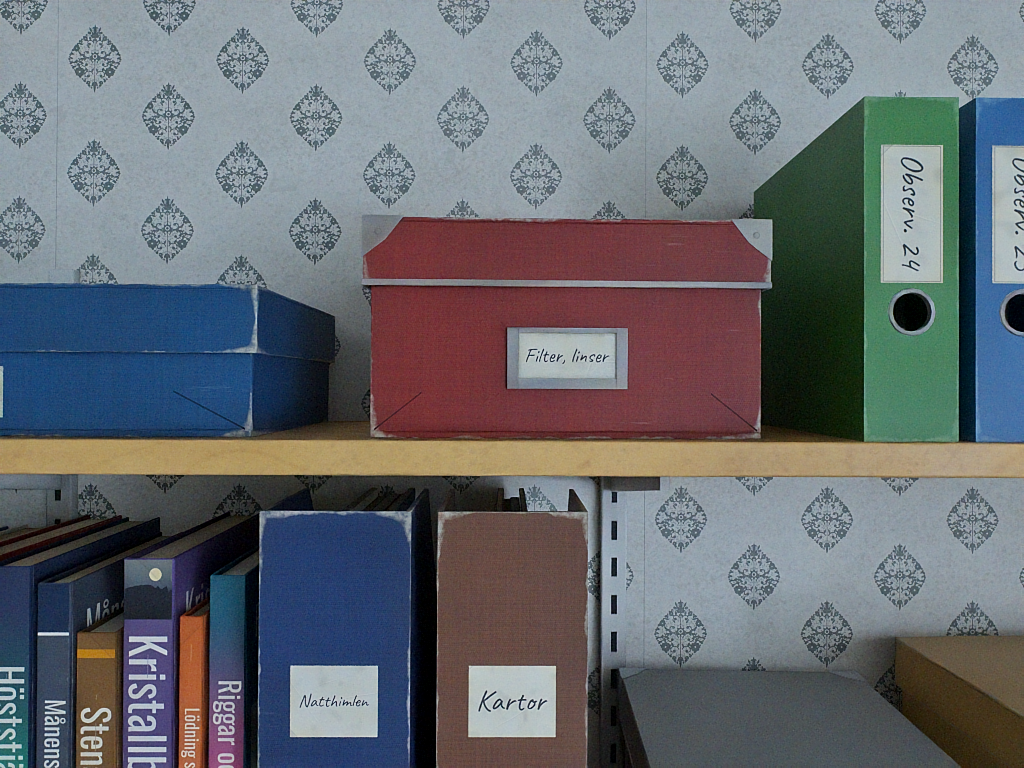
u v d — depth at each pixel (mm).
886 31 668
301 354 532
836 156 473
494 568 422
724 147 666
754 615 663
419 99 663
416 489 661
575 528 423
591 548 662
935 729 585
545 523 422
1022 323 468
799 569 664
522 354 441
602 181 665
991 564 666
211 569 514
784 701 575
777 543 664
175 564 458
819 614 664
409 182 663
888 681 664
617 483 612
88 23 661
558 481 662
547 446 423
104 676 454
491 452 422
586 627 422
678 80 666
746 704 569
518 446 423
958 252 434
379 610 421
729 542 663
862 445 425
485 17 665
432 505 661
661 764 478
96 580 483
